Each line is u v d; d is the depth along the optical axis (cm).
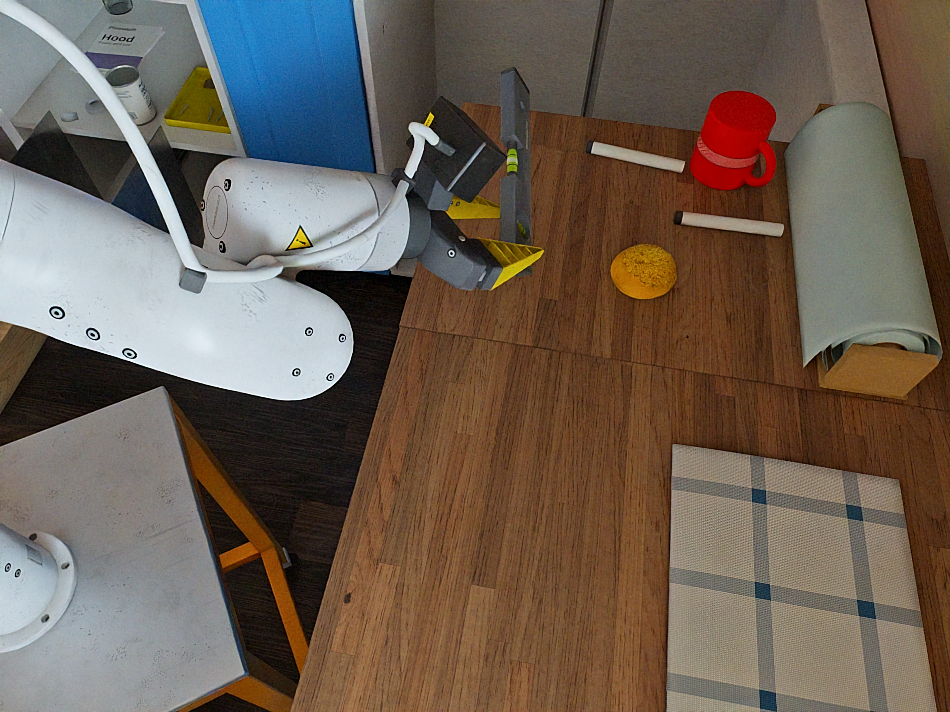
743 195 89.8
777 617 61.1
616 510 66.9
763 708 57.2
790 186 89.4
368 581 63.1
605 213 87.9
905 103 102.0
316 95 143.4
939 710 57.8
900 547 64.4
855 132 83.0
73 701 69.0
